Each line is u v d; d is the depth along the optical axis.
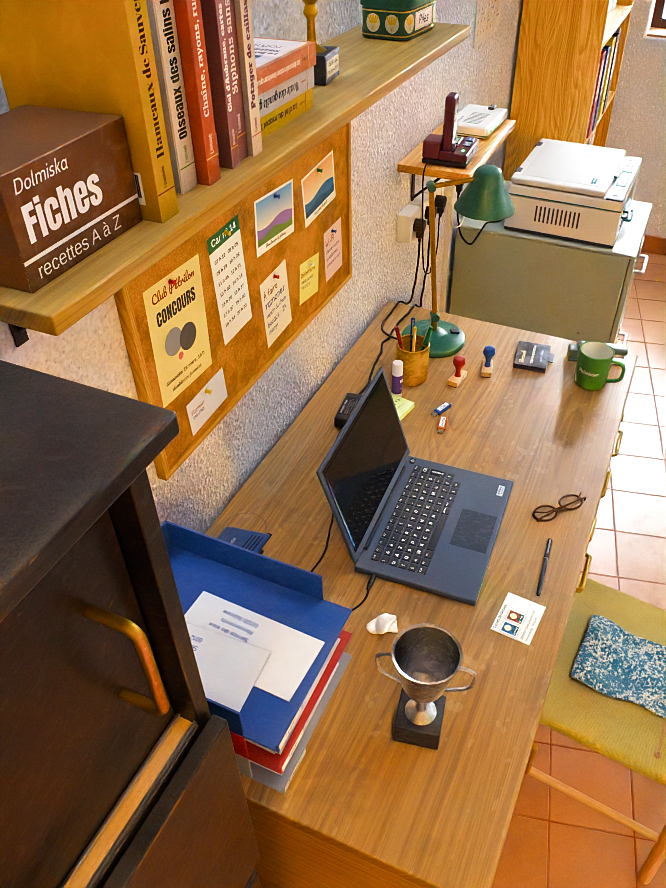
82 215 0.702
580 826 1.728
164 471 1.255
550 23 2.647
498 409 1.734
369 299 2.023
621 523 2.462
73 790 0.560
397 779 1.077
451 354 1.901
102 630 0.541
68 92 0.727
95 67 0.696
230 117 0.859
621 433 1.846
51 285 0.683
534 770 1.625
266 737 0.997
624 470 2.657
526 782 1.811
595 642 1.557
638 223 2.561
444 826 1.024
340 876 1.164
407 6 1.346
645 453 2.724
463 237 2.484
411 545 1.399
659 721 1.445
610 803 1.765
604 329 2.573
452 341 1.919
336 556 1.405
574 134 2.849
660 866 1.651
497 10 2.406
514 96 2.857
